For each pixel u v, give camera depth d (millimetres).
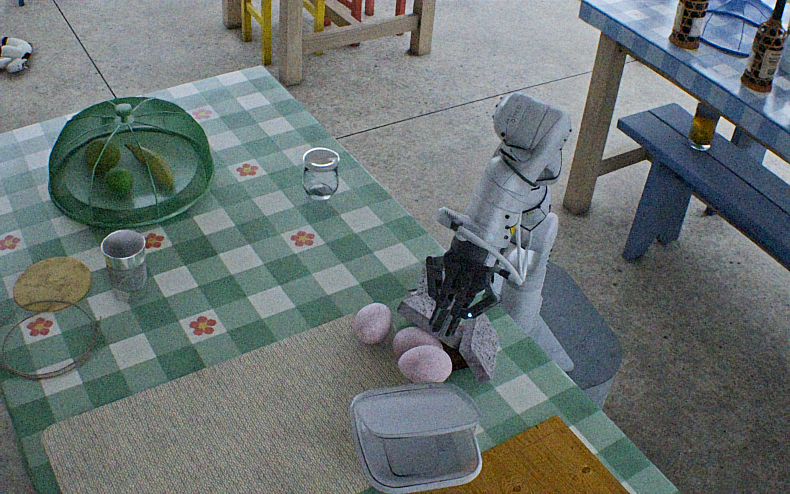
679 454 2158
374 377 1314
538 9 4247
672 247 2830
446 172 3070
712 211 2970
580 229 2870
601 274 2698
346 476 1170
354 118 3308
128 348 1325
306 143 1798
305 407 1259
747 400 2314
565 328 2073
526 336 1406
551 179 1439
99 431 1192
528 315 1991
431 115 3363
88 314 1371
